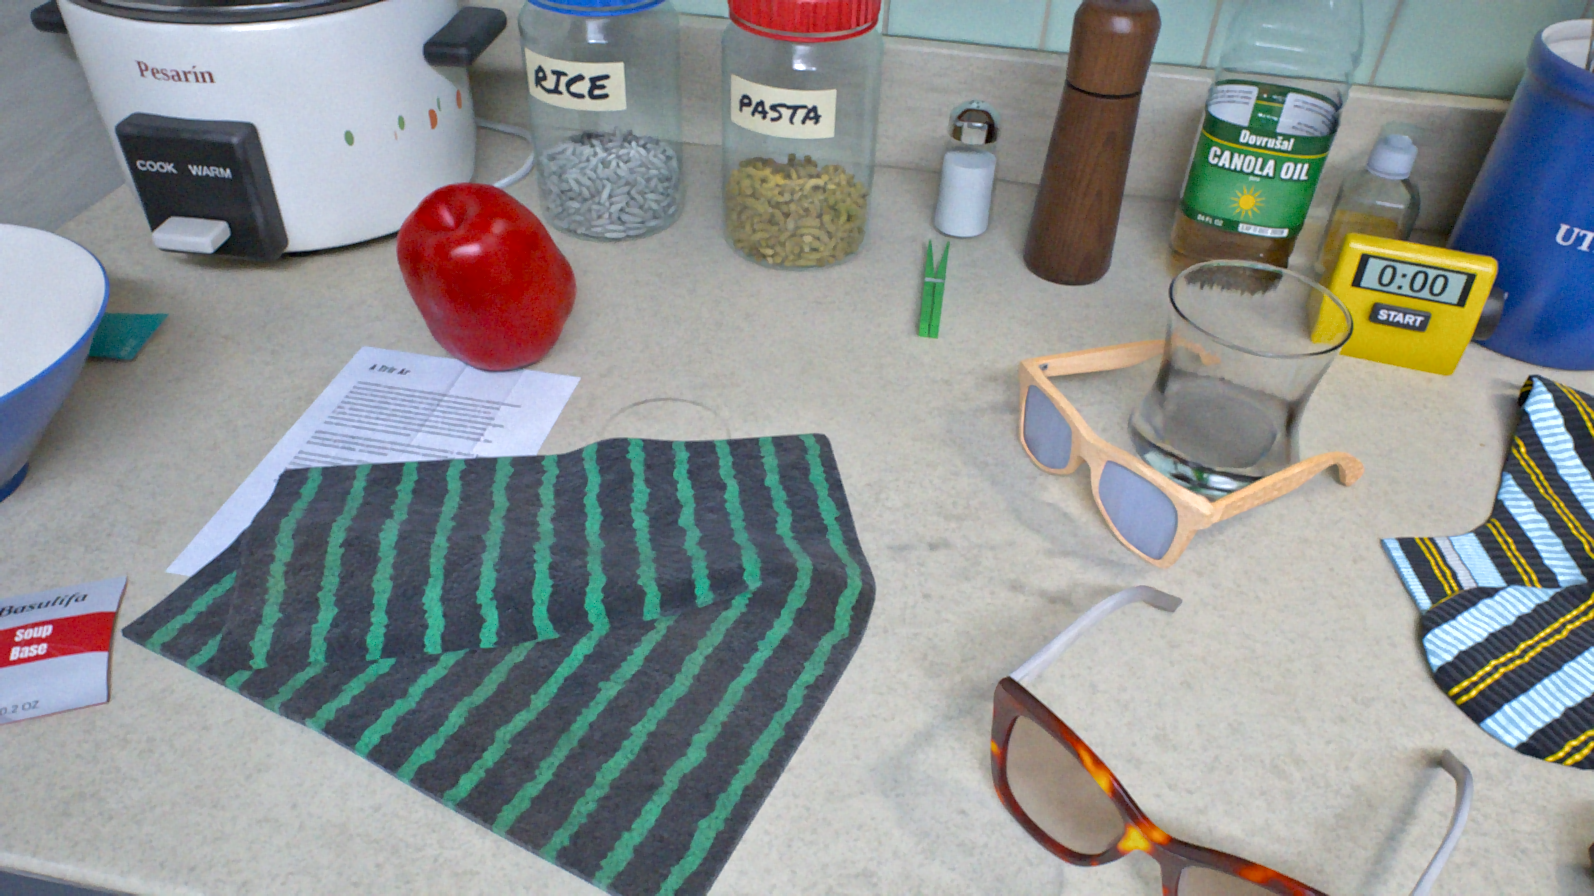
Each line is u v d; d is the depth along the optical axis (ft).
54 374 1.513
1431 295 2.047
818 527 1.701
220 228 2.036
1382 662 1.560
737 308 2.195
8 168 2.272
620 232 2.356
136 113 2.005
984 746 1.426
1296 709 1.491
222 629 1.507
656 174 2.358
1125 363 1.935
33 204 2.345
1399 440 1.952
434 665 1.474
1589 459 1.883
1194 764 1.418
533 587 1.520
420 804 1.331
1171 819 1.356
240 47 1.925
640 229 2.352
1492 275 2.009
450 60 2.121
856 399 1.982
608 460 1.771
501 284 1.816
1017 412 1.971
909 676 1.509
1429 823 1.366
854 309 2.209
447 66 2.226
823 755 1.407
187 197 2.039
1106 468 1.687
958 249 2.409
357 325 2.098
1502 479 1.881
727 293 2.236
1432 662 1.542
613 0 2.060
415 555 1.559
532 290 1.864
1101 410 1.985
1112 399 2.012
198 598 1.546
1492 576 1.680
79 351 1.554
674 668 1.482
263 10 1.911
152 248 2.282
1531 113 2.001
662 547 1.633
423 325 2.106
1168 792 1.385
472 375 1.987
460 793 1.329
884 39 2.537
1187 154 2.545
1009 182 2.667
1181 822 1.353
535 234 1.859
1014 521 1.753
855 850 1.307
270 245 2.093
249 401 1.909
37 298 1.772
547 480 1.762
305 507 1.664
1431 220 2.536
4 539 1.638
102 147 2.506
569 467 1.781
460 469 1.771
